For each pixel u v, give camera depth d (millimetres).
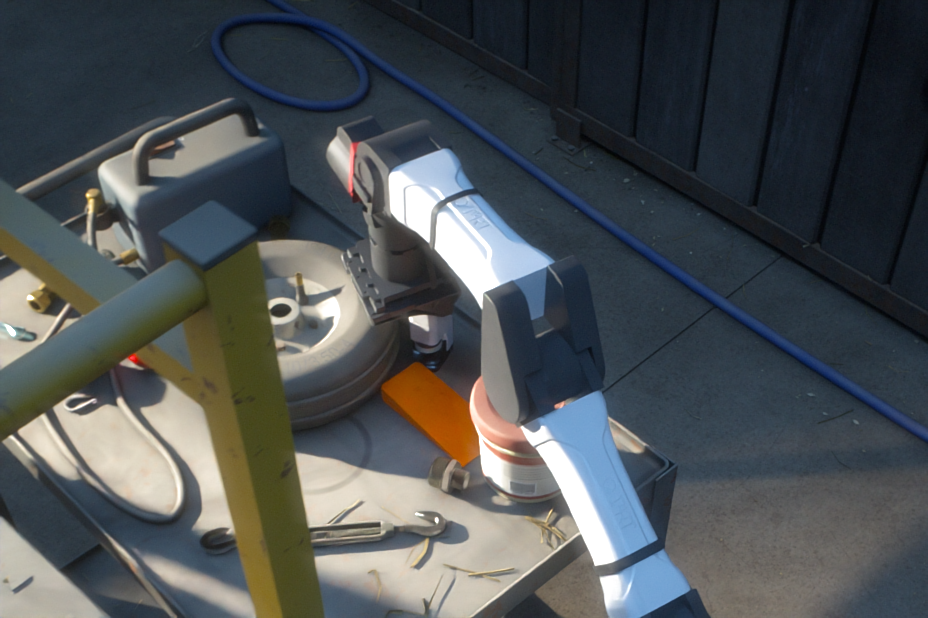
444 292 1396
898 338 2650
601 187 2897
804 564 2324
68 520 2346
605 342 2624
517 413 1153
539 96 3062
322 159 2936
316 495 1434
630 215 2845
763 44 2449
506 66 3077
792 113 2505
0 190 740
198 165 1550
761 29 2431
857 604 2278
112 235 1669
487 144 2977
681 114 2708
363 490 1439
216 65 3139
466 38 3124
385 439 1481
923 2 2164
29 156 2933
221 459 698
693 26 2543
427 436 1480
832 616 2263
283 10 3265
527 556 1393
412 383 1505
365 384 1472
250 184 1598
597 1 2676
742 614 2261
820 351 2623
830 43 2346
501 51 3067
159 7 3283
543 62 2987
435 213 1164
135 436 1477
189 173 1543
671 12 2560
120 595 2041
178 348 670
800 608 2271
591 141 2984
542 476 1395
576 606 2264
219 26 3196
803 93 2457
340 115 3030
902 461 2465
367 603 1355
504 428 1346
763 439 2487
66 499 1421
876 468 2453
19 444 1449
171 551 1387
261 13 3227
